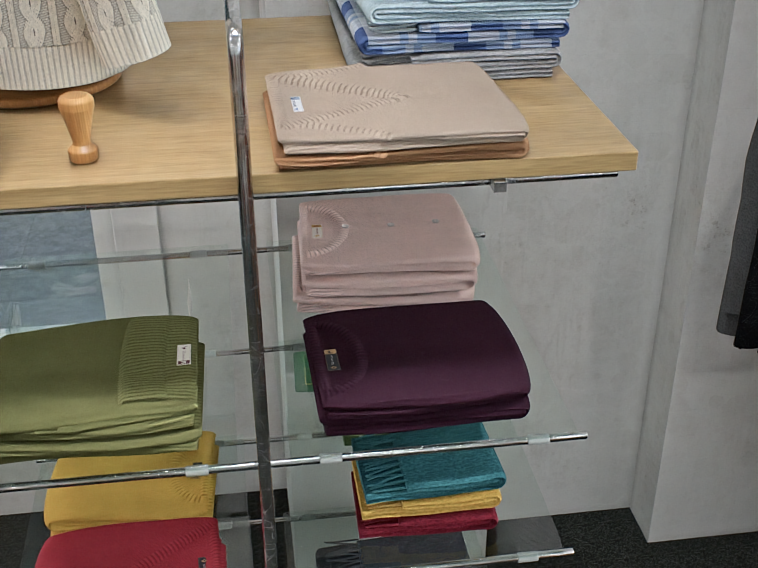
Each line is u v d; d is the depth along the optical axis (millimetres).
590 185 2261
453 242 1777
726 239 2220
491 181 1279
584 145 1297
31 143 1311
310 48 1641
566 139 1314
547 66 1503
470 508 1614
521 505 2679
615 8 2078
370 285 1734
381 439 1686
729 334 2109
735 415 2459
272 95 1330
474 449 1481
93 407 1433
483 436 1667
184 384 1479
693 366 2372
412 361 1535
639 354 2498
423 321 1627
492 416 1500
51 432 1405
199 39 1685
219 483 2765
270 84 1365
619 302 2418
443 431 1677
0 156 1276
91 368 1520
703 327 2323
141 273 2425
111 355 1545
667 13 2097
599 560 2569
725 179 2149
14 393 1462
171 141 1315
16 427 1402
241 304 2515
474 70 1415
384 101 1309
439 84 1366
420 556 2084
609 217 2306
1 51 1338
